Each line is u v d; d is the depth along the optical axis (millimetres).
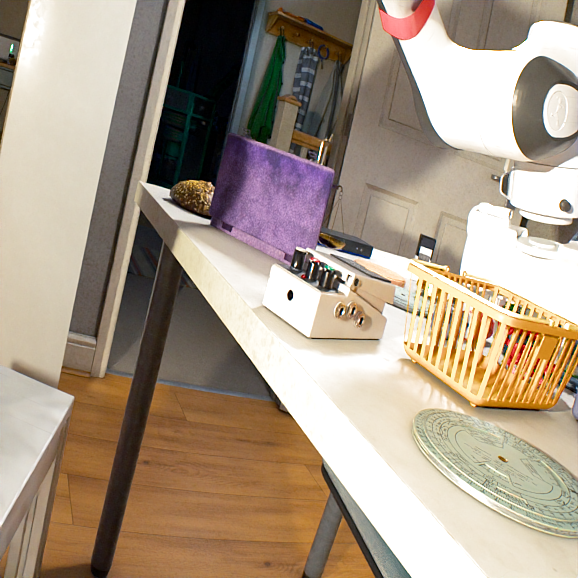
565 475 344
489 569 239
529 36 563
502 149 523
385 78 2057
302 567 1354
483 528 273
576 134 498
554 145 490
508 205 1948
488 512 290
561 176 533
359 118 2090
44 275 1556
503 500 295
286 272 549
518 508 289
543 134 484
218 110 7714
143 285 3250
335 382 427
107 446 1654
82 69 1499
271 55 4560
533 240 587
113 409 1871
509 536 270
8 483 478
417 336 515
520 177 573
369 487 330
